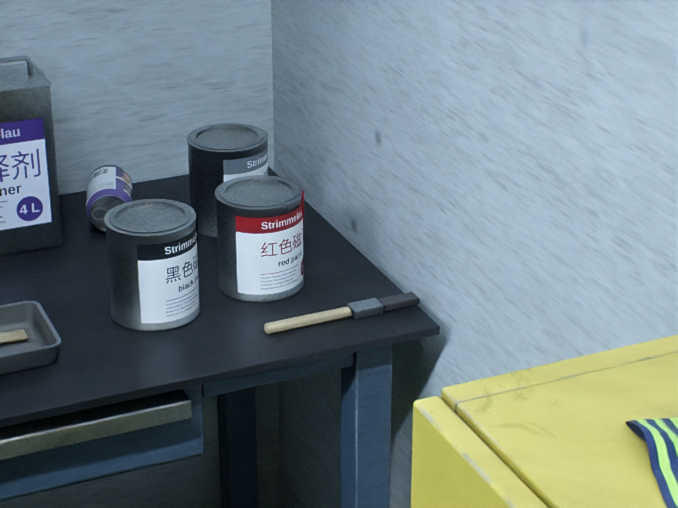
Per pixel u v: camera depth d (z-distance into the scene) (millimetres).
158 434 1858
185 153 2374
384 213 2076
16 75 2075
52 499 2519
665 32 1415
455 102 1827
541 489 833
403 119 1969
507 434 882
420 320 1939
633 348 974
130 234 1859
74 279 2045
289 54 2299
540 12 1613
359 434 1979
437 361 2000
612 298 1578
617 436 880
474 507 867
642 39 1450
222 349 1871
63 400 1762
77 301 1987
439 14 1826
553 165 1642
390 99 1995
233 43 2335
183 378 1807
